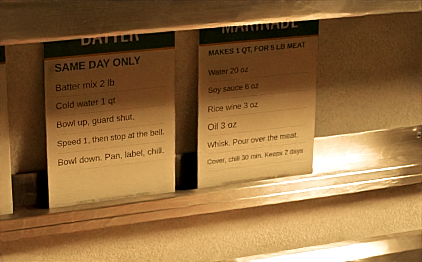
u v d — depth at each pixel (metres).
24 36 0.845
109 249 1.335
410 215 1.479
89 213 1.241
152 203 1.264
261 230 1.402
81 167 1.239
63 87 1.203
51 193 1.236
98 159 1.243
